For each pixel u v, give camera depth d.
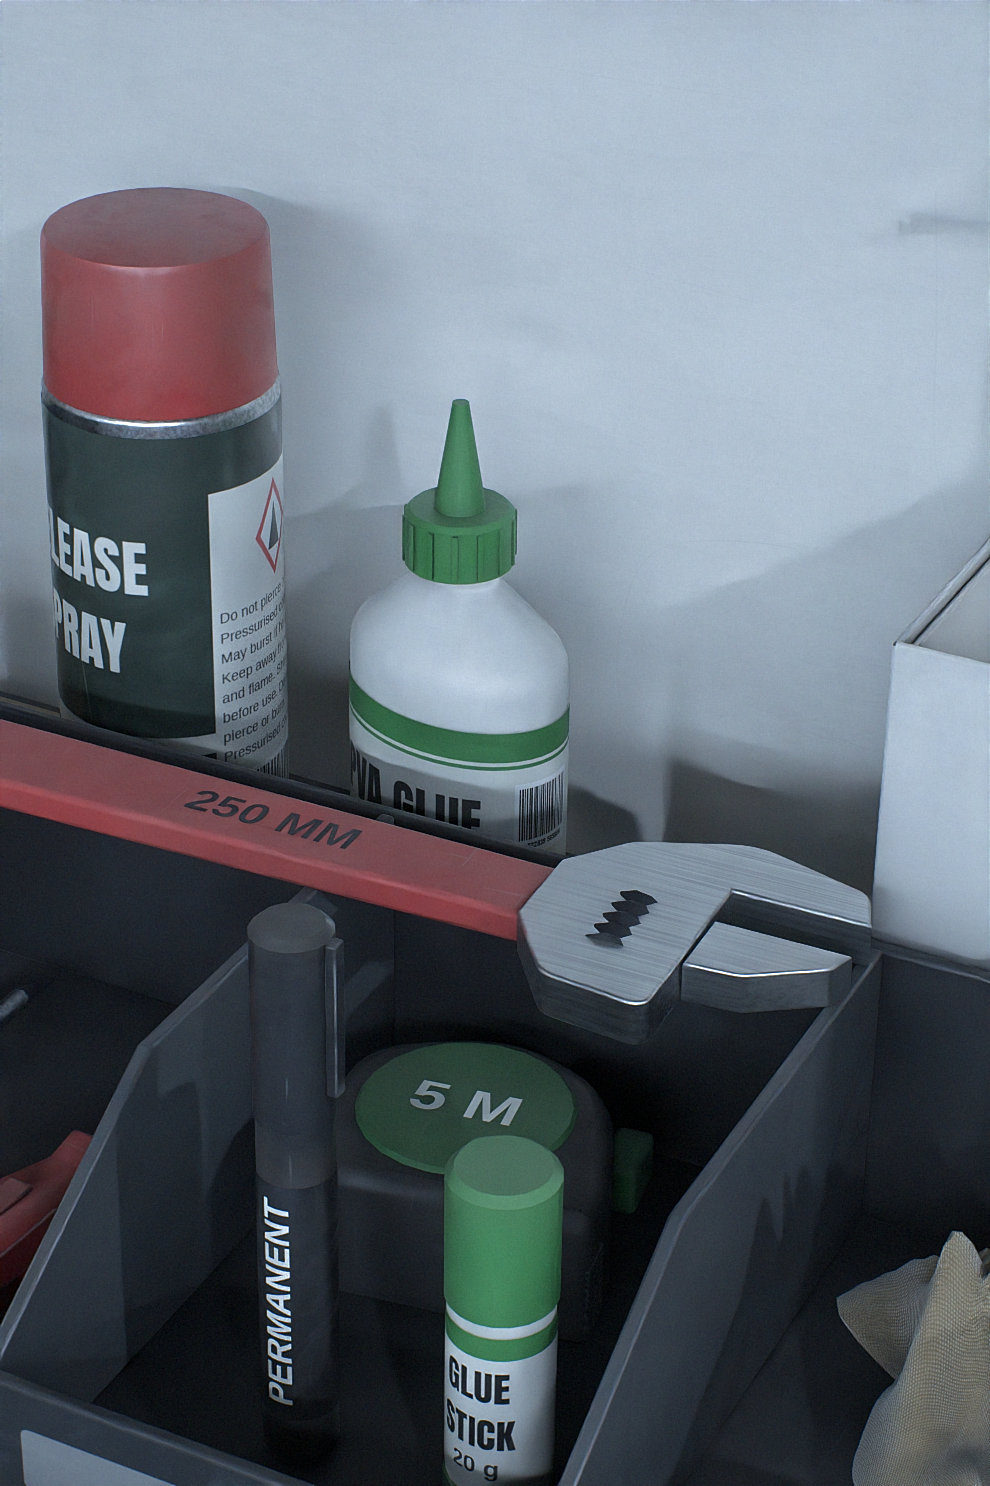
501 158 0.926
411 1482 0.745
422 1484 0.744
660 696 0.980
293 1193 0.711
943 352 0.887
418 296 0.959
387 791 0.909
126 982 0.912
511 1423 0.709
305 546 1.019
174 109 0.971
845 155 0.875
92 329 0.870
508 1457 0.713
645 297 0.923
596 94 0.903
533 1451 0.716
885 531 0.920
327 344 0.982
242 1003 0.788
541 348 0.947
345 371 0.983
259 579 0.916
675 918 0.780
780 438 0.922
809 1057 0.755
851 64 0.863
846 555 0.929
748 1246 0.747
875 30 0.856
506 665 0.881
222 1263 0.812
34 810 0.838
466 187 0.935
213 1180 0.797
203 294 0.866
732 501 0.939
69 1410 0.710
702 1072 0.833
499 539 0.877
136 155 0.985
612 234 0.919
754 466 0.930
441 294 0.955
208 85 0.962
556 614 0.985
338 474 1.001
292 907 0.692
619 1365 0.687
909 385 0.896
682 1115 0.842
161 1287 0.785
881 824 0.791
